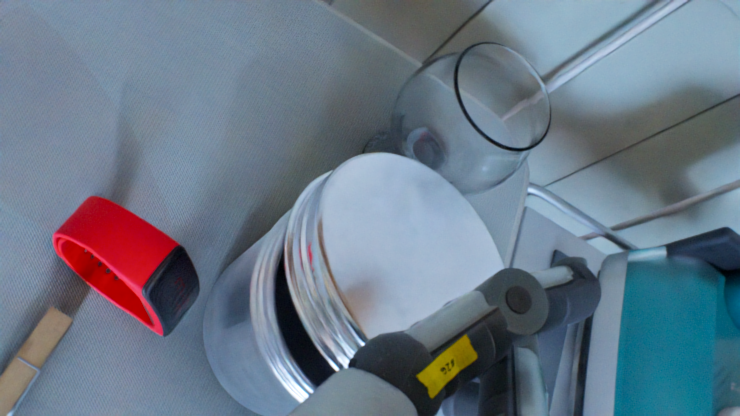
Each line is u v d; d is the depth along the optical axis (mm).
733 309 341
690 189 564
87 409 245
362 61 360
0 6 276
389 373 108
